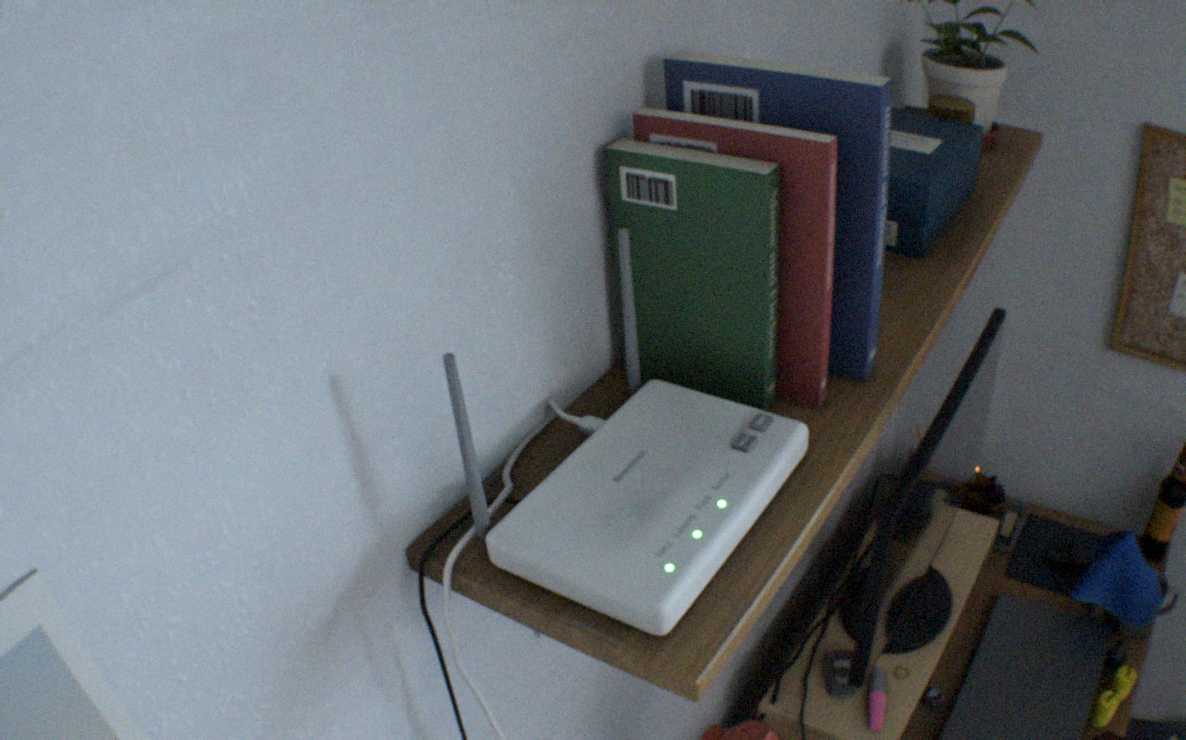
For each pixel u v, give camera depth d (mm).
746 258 636
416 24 493
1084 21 1147
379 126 494
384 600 600
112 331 385
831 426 675
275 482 495
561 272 677
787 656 1524
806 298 653
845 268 675
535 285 654
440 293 573
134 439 409
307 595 536
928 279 850
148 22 354
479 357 622
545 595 559
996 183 1039
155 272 398
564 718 870
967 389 1119
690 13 733
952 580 1361
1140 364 1361
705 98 670
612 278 737
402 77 497
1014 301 1460
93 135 349
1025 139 1169
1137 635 1271
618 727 989
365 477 557
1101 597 1285
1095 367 1420
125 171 369
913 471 991
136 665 432
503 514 625
